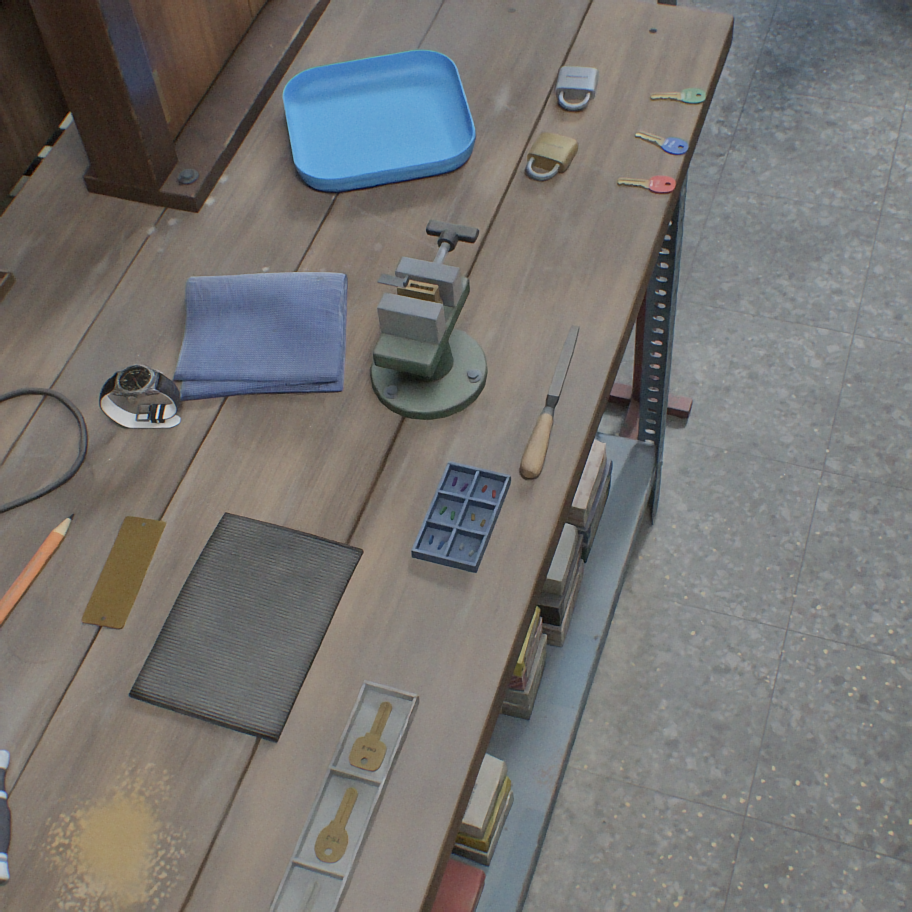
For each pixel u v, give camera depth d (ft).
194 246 4.240
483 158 4.396
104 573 3.544
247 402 3.859
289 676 3.317
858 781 6.158
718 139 8.716
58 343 4.037
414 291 3.575
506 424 3.754
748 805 6.125
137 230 4.299
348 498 3.643
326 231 4.244
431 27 4.813
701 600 6.755
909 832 6.007
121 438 3.810
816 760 6.229
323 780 3.134
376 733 3.220
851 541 6.900
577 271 4.076
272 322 3.960
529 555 3.501
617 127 4.441
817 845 5.998
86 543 3.609
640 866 5.993
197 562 3.530
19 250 4.280
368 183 4.302
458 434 3.744
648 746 6.320
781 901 5.864
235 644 3.383
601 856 6.030
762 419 7.386
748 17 9.424
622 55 4.655
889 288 7.883
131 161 4.221
